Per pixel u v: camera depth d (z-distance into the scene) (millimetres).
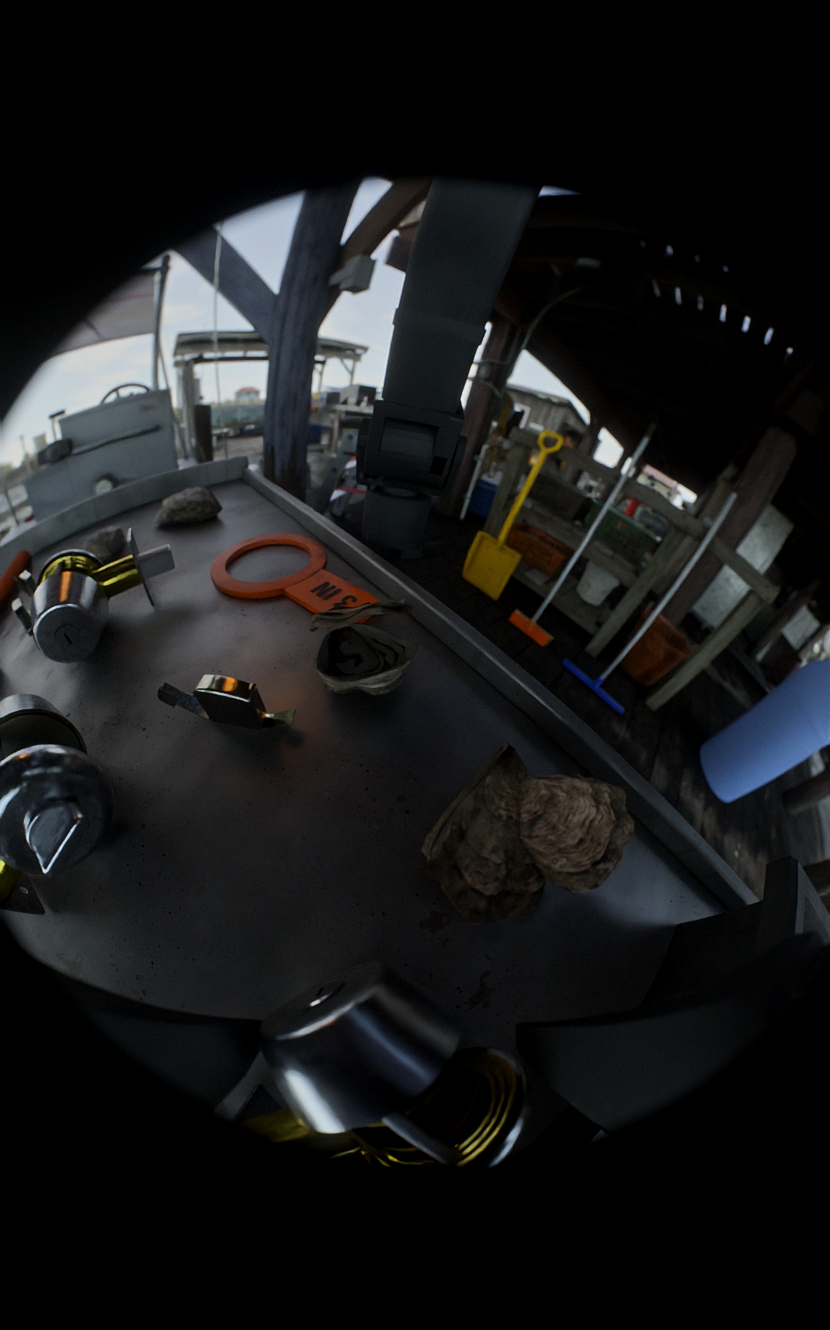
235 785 104
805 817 1188
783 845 962
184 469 269
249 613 170
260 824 97
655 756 1260
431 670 176
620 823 86
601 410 2810
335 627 113
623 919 96
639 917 96
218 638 150
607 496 5912
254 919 72
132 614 140
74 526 176
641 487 1009
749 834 1004
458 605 1648
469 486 2468
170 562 147
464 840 92
